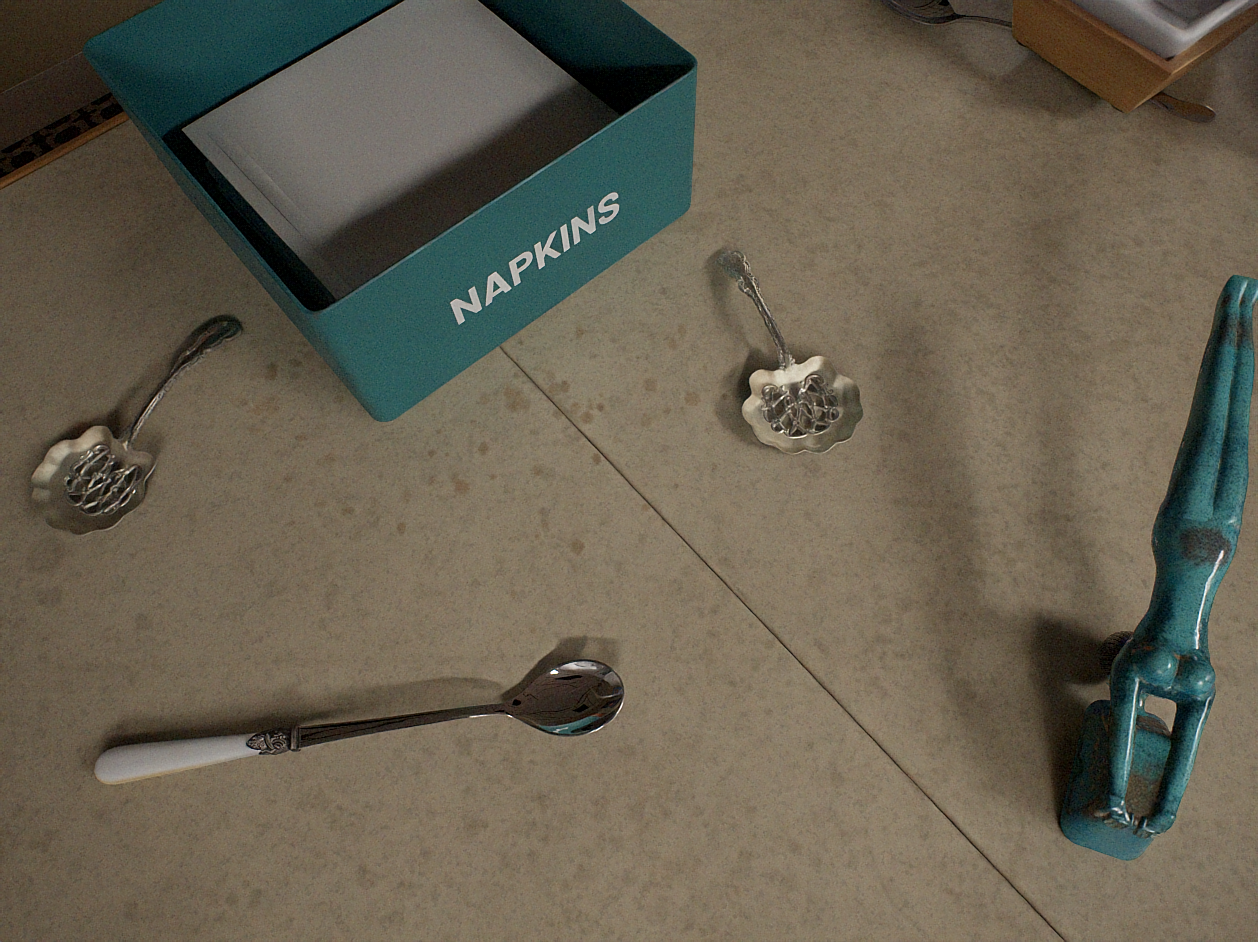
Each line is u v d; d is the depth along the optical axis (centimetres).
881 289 41.7
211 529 37.1
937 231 43.1
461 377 40.1
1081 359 39.7
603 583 35.7
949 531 36.3
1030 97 46.9
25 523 37.5
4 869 31.6
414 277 32.9
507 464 38.1
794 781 32.2
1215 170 44.4
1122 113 46.2
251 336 41.4
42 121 172.4
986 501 36.8
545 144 40.1
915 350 40.2
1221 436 30.4
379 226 38.3
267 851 31.6
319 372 40.4
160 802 32.4
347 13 44.6
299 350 41.0
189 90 41.9
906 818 31.6
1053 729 32.8
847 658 34.1
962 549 35.9
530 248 36.7
